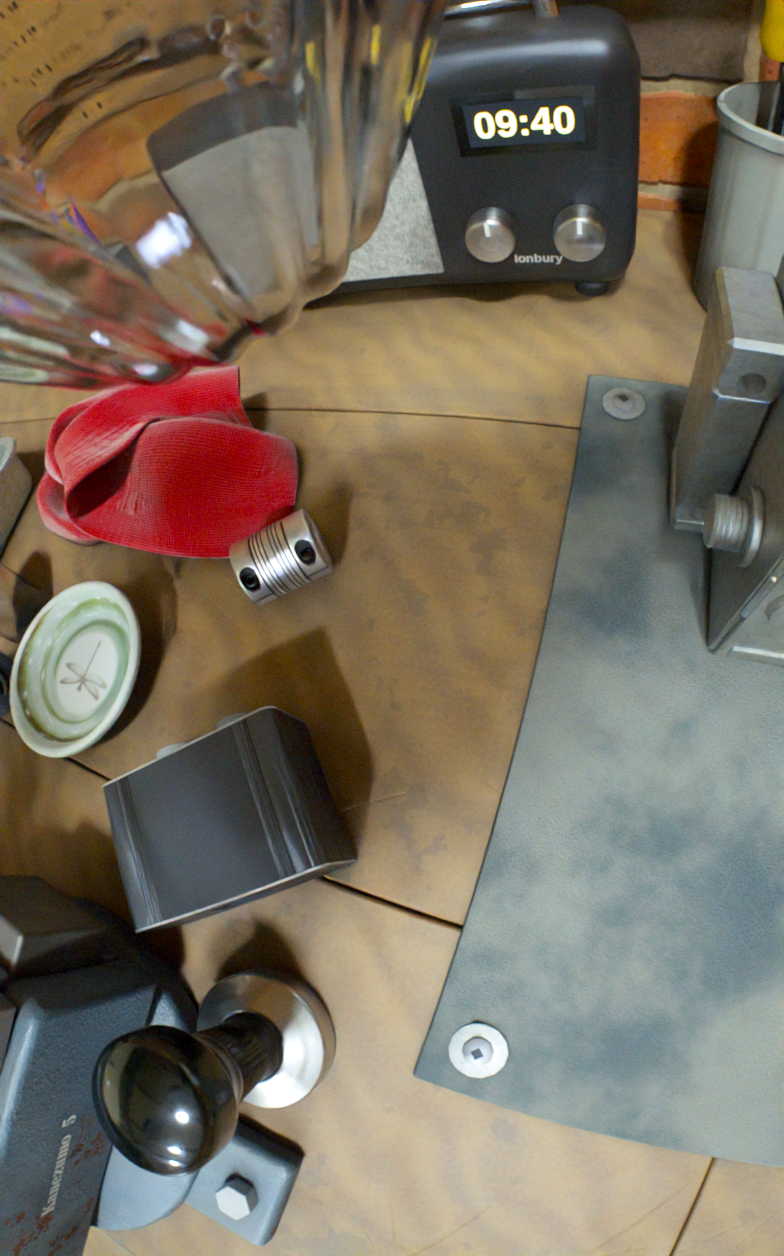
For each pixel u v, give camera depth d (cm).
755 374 13.3
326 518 26.9
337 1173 15.4
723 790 17.1
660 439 23.0
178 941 20.8
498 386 27.2
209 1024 17.7
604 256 24.3
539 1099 14.7
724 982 14.6
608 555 21.7
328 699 23.3
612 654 20.2
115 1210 14.5
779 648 16.4
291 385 31.7
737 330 11.9
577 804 18.6
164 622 27.4
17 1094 11.4
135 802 19.7
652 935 16.0
